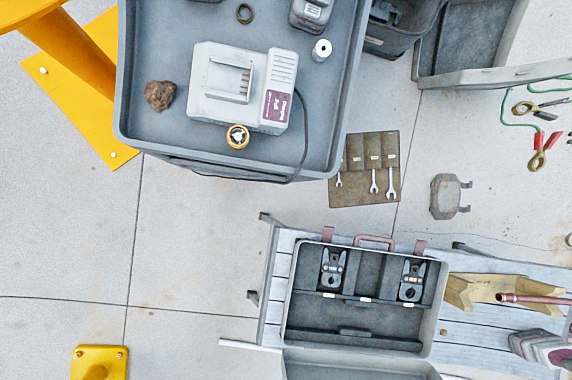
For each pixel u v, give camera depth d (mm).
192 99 588
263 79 586
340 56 650
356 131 1482
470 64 1495
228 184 1444
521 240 1667
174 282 1477
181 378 1547
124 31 557
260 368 1591
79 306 1439
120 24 555
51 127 1324
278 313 1031
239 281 1515
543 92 1557
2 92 1294
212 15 611
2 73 1287
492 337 1141
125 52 562
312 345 999
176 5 601
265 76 557
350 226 1544
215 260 1486
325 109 662
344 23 642
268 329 1035
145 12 597
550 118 1567
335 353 993
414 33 1240
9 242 1368
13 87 1295
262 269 1520
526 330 1150
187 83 622
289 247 1005
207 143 642
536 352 1091
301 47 639
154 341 1505
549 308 1016
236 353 1564
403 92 1483
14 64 1286
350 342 1036
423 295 1046
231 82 565
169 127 629
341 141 630
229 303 1524
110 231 1410
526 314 1143
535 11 1505
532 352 1101
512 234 1656
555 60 1177
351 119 1471
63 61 900
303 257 975
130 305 1470
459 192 1544
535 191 1635
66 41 831
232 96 557
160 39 605
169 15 602
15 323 1418
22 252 1379
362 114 1474
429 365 1030
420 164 1543
